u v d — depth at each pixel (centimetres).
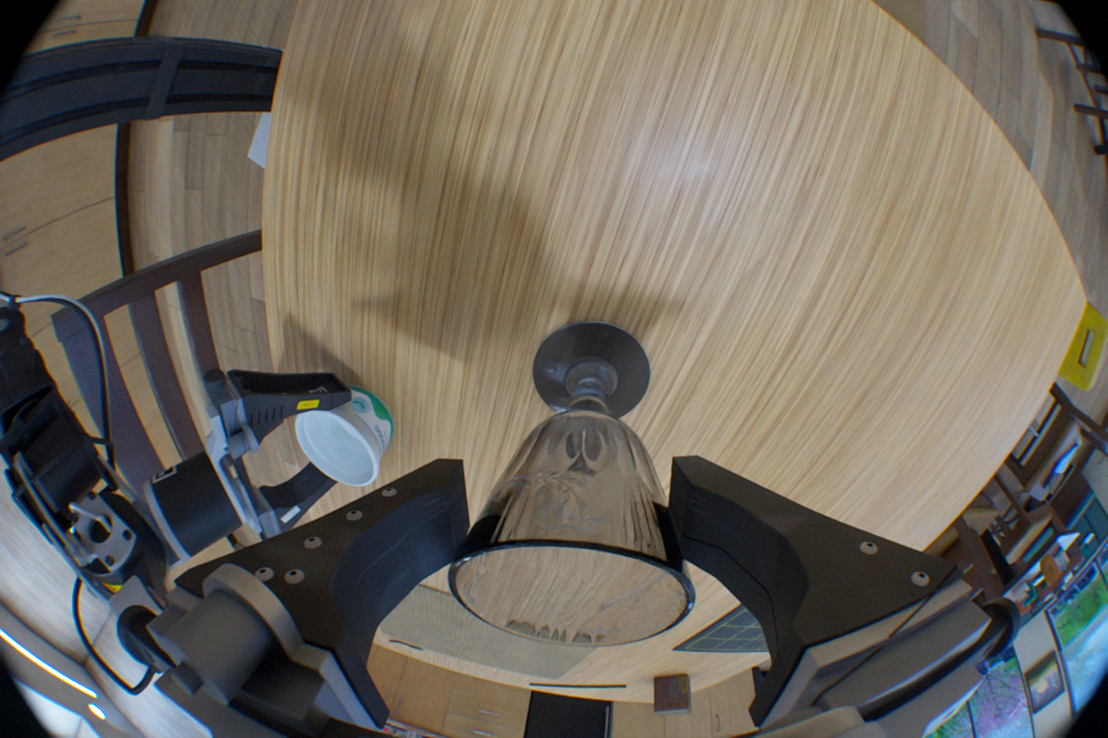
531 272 20.3
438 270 20.8
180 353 131.6
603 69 14.3
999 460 22.3
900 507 26.8
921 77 9.9
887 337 18.9
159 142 75.1
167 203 90.1
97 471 10.8
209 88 15.2
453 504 10.0
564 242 19.2
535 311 21.4
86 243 67.4
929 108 10.8
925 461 23.5
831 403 22.0
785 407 22.6
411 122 16.4
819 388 21.6
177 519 12.5
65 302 10.0
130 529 9.8
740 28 11.8
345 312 22.9
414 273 21.0
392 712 147.0
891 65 10.3
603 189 17.5
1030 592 42.1
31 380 6.5
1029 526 73.4
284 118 16.1
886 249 16.2
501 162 17.3
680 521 9.9
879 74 10.9
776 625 5.7
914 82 10.3
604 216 18.2
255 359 124.5
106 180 66.2
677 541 10.1
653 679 57.1
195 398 147.2
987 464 22.8
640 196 17.5
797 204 16.2
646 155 16.3
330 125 16.4
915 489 25.4
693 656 48.3
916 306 17.4
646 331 21.2
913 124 11.8
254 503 19.9
